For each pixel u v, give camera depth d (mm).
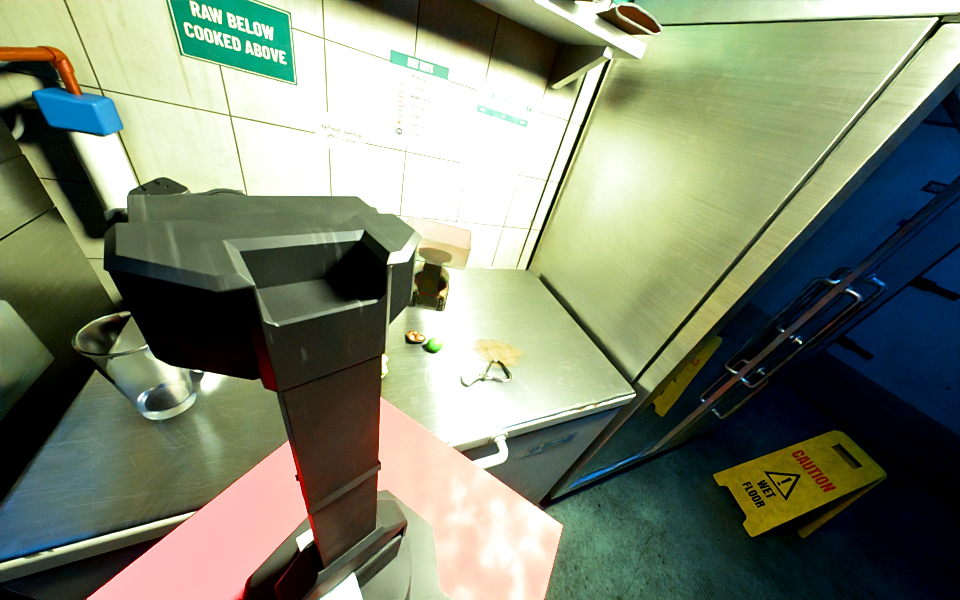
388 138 833
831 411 2542
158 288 87
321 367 118
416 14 699
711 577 1286
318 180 832
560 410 696
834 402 2525
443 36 742
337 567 226
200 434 463
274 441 483
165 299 90
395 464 469
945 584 1566
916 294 2151
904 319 2200
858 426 2411
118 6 541
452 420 599
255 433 485
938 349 2079
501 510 458
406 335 731
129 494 389
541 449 805
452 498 453
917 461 2168
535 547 432
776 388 2654
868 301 954
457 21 735
